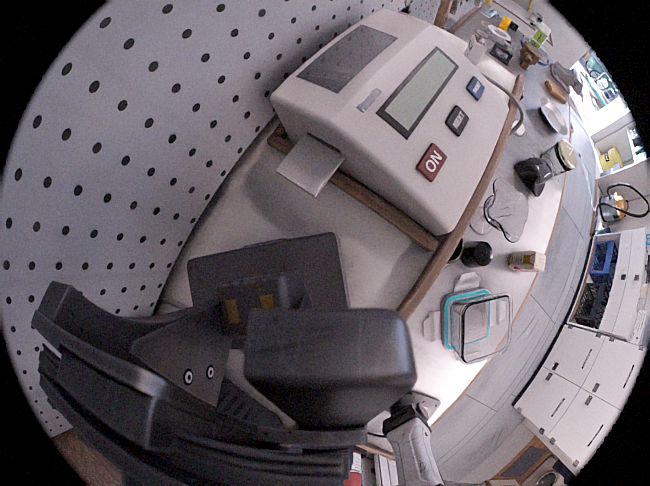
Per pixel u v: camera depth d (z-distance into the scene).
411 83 0.139
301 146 0.172
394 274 0.206
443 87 0.144
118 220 0.114
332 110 0.136
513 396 1.228
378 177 0.166
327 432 0.056
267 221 0.218
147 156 0.110
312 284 0.157
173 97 0.097
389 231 0.208
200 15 0.063
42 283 0.058
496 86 0.199
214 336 0.107
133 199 0.118
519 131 0.444
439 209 0.159
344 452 0.074
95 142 0.067
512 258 0.436
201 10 0.060
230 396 0.190
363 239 0.210
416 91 0.140
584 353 0.751
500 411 1.233
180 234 0.191
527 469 1.075
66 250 0.076
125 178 0.103
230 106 0.146
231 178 0.223
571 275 1.209
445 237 0.197
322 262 0.157
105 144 0.074
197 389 0.085
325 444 0.053
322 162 0.171
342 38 0.138
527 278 0.447
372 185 0.191
